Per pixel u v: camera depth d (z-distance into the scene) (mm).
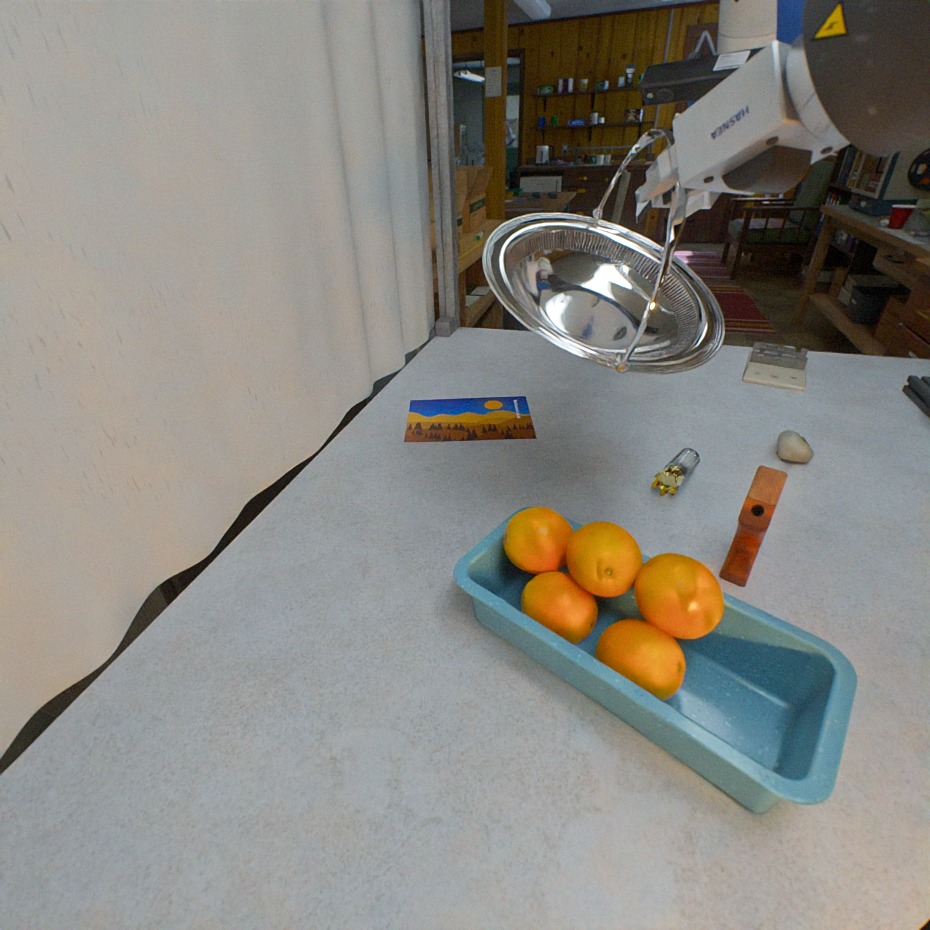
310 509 651
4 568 381
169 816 356
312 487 693
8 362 376
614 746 383
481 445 767
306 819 351
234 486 639
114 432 466
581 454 733
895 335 2007
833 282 3643
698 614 374
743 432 764
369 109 794
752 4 533
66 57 384
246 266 592
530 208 3592
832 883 307
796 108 267
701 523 594
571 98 5667
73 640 438
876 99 229
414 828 343
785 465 686
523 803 353
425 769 375
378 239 887
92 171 411
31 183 368
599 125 5536
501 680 435
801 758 329
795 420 788
